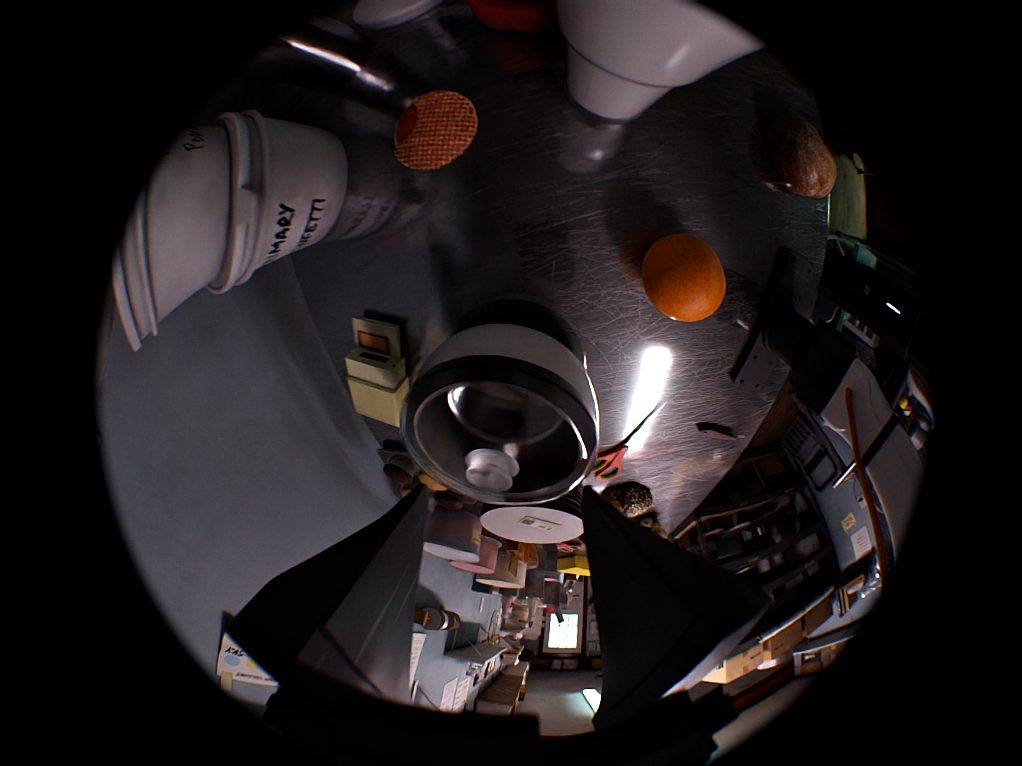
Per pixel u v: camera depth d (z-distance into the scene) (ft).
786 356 0.531
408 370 1.040
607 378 0.935
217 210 0.170
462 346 0.630
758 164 0.312
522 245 0.681
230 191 0.181
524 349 0.611
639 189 0.515
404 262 0.744
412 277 0.778
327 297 0.847
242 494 0.633
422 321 0.883
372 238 0.691
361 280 0.794
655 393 0.945
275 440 0.907
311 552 0.977
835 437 2.634
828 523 2.115
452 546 1.588
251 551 0.572
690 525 4.433
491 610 4.963
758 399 0.868
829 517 2.157
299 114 0.304
